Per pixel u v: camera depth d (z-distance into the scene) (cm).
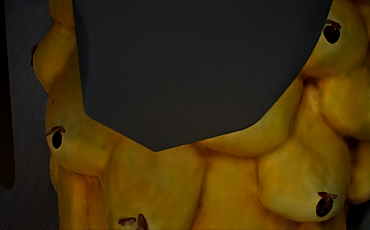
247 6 6.9
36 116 26.1
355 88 16.8
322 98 16.7
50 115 17.4
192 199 16.1
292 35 7.7
